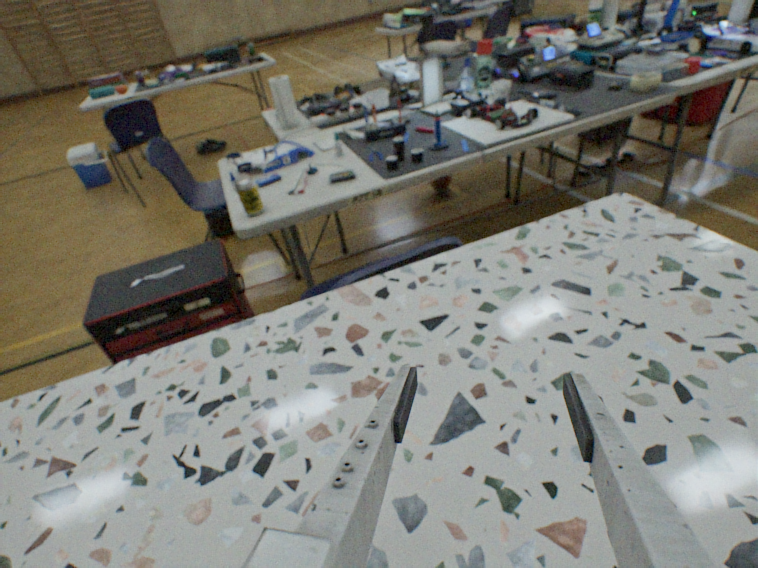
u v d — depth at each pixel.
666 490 0.414
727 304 0.587
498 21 4.081
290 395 0.589
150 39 10.603
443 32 3.996
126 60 10.667
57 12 9.749
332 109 2.021
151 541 0.459
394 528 0.429
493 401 0.527
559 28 2.921
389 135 1.732
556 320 0.618
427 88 1.883
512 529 0.410
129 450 0.560
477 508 0.431
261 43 11.251
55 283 2.758
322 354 0.643
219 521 0.464
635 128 3.184
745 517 0.385
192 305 1.571
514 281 0.703
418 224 2.596
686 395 0.490
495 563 0.390
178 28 10.678
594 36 2.060
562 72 1.867
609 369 0.536
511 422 0.501
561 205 2.494
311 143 1.856
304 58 8.516
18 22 9.617
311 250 2.559
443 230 2.493
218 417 0.580
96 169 4.121
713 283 0.623
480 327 0.632
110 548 0.461
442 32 3.993
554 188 2.565
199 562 0.434
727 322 0.563
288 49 9.988
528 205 2.557
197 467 0.523
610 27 2.335
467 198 2.755
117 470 0.538
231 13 10.884
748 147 2.665
